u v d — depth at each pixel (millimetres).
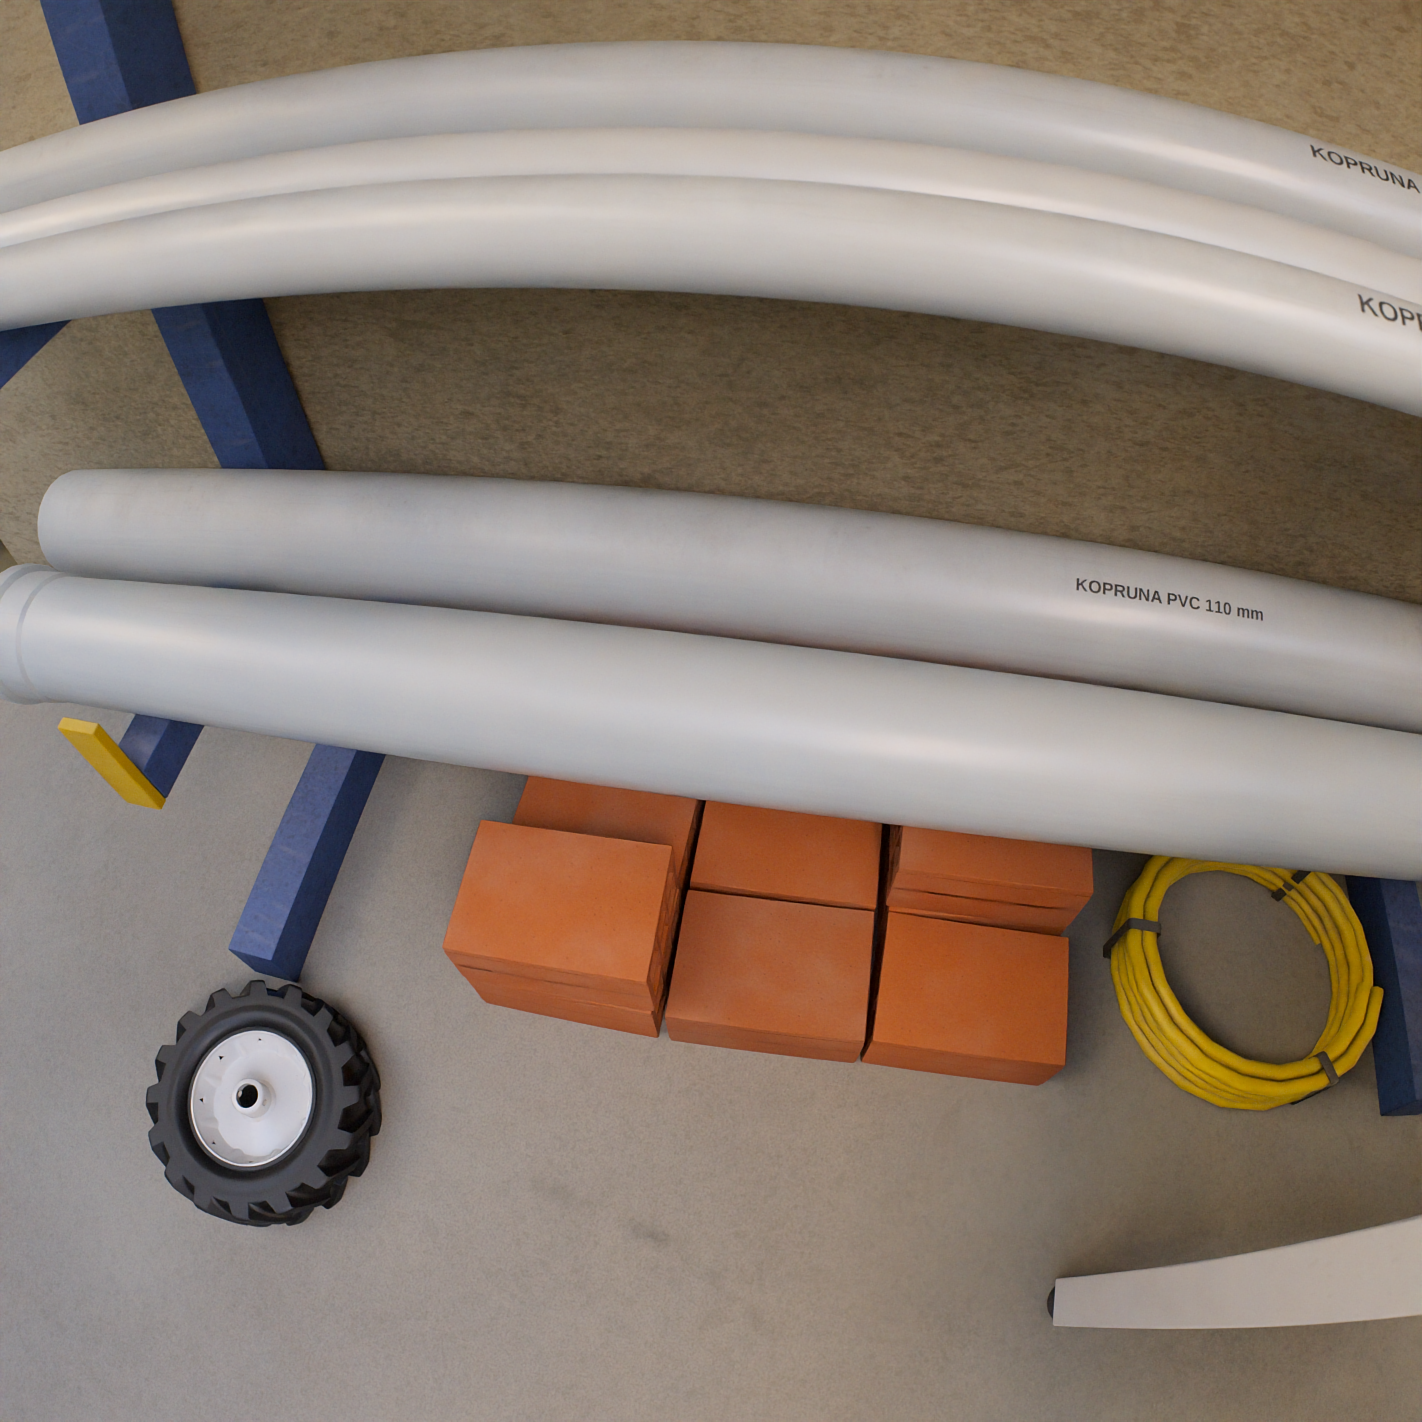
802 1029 801
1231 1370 653
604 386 747
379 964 922
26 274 348
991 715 535
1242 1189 761
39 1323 652
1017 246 301
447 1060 862
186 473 698
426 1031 880
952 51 474
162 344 748
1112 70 459
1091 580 607
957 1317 712
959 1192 783
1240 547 761
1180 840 535
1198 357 321
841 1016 808
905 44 476
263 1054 823
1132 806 525
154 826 1019
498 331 712
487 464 839
